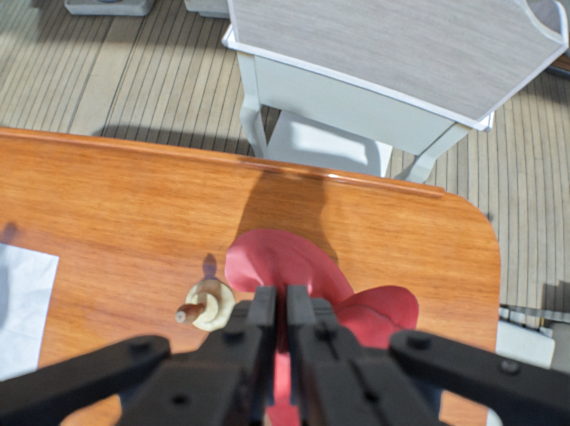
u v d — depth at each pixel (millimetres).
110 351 57
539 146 1373
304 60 566
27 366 476
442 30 398
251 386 51
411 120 634
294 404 74
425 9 378
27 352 481
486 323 499
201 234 529
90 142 542
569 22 1030
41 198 540
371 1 397
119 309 501
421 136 674
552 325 1172
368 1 399
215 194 544
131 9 1468
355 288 512
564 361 1050
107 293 506
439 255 523
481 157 1356
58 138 543
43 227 529
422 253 524
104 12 1497
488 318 501
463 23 374
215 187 546
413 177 822
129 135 1365
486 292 510
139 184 547
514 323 760
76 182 547
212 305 450
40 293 503
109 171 552
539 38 342
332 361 54
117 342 61
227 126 1375
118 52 1462
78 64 1451
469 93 489
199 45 1469
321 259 268
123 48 1467
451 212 540
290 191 546
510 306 861
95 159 557
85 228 529
